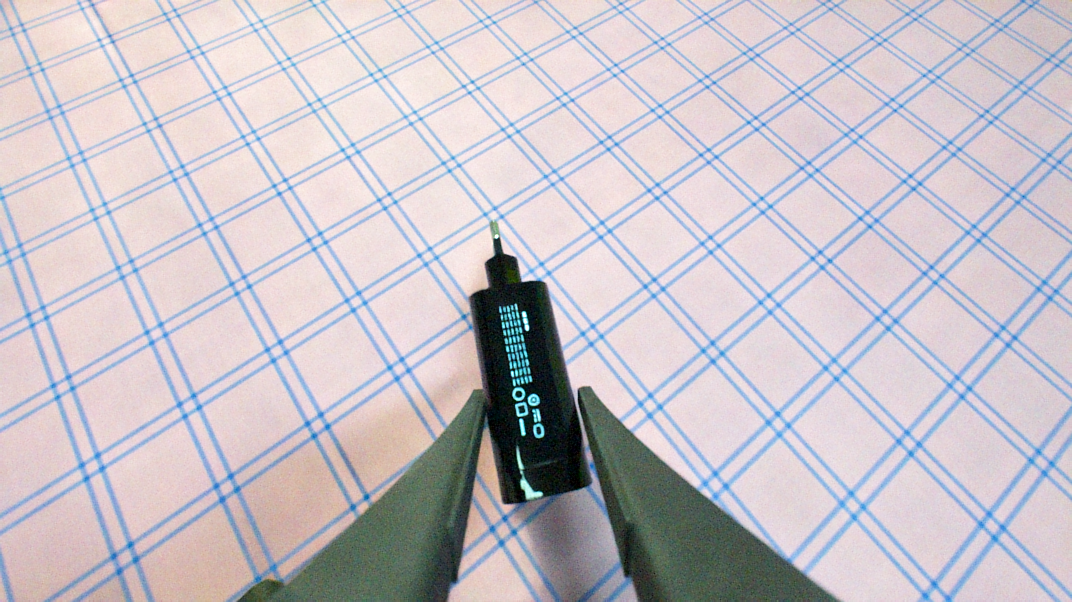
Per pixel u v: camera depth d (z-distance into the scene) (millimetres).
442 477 86
